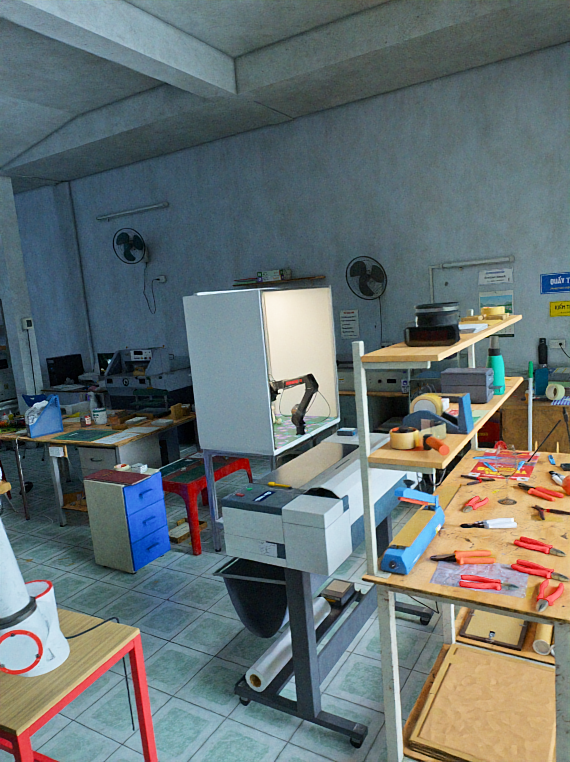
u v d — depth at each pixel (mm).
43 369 8619
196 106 5143
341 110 5468
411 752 1837
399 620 2904
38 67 4704
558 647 1474
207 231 6555
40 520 4772
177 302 6986
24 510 4790
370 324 5708
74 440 4318
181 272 6867
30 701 1419
